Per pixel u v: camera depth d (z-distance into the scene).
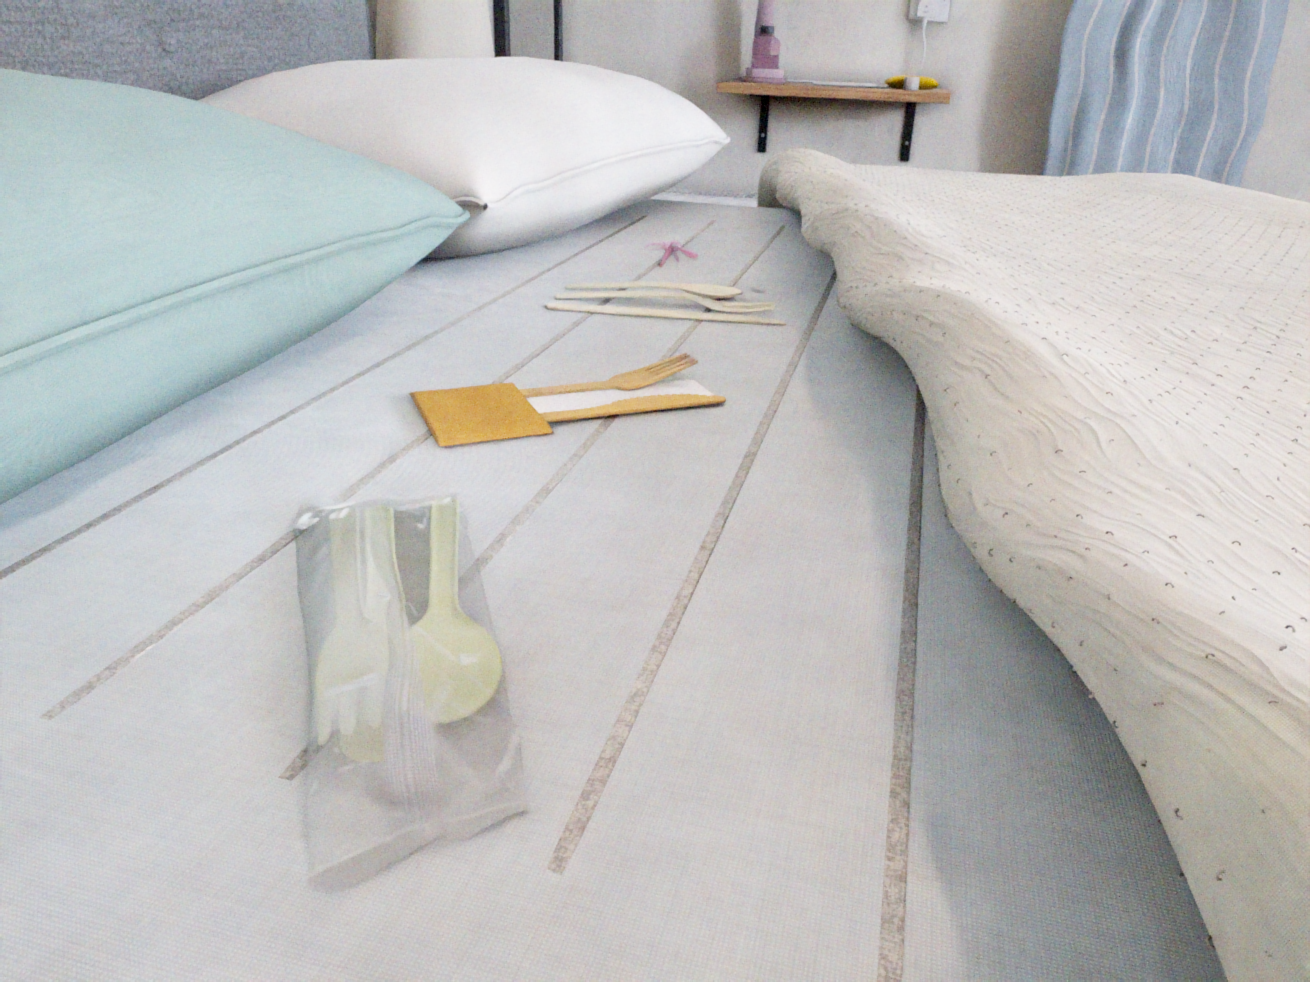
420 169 0.768
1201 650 0.207
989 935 0.235
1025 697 0.323
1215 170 2.021
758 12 2.159
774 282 0.881
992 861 0.257
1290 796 0.173
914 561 0.406
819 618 0.364
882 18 2.175
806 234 0.875
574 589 0.377
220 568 0.383
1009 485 0.349
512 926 0.232
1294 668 0.197
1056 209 0.944
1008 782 0.285
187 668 0.322
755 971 0.223
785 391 0.603
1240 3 1.893
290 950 0.222
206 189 0.457
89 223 0.382
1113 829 0.269
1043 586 0.270
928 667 0.337
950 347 0.454
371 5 1.558
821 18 2.206
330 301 0.561
